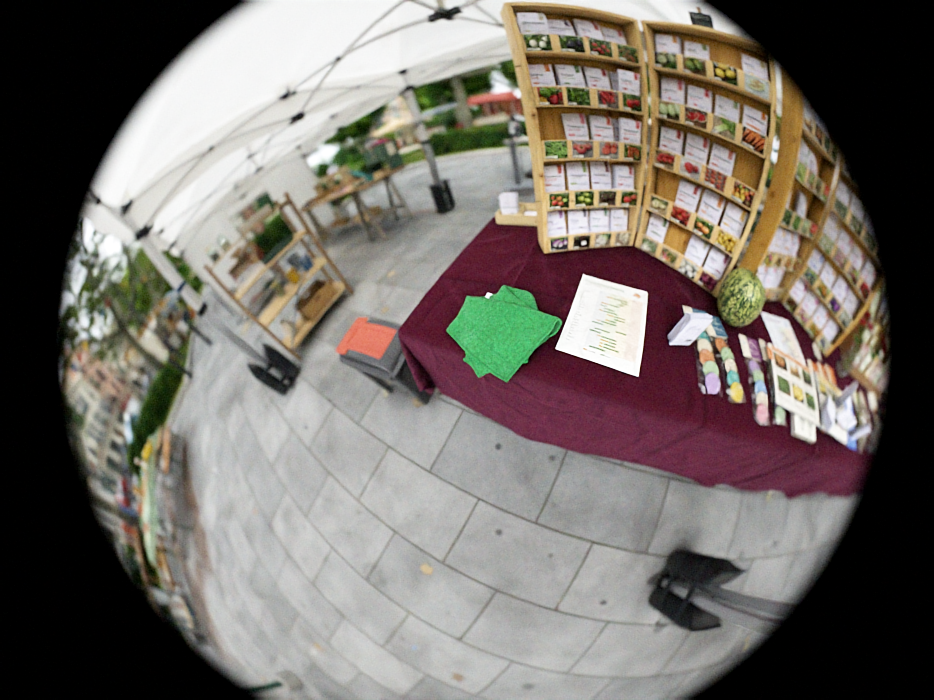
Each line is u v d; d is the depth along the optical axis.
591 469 0.948
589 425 0.594
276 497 1.116
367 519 0.997
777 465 0.236
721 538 0.458
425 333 0.664
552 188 0.598
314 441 1.352
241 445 1.451
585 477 0.934
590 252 0.724
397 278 2.221
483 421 1.226
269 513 1.037
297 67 0.495
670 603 0.305
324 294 1.992
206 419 1.829
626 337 0.510
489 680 0.306
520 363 0.528
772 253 0.275
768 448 0.236
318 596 0.669
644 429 0.472
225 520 0.967
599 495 0.864
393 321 1.852
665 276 0.592
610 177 0.547
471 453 1.137
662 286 0.573
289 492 1.136
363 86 1.156
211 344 3.249
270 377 1.509
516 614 0.589
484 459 1.105
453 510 0.977
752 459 0.299
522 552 0.792
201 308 0.872
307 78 0.587
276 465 1.278
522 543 0.819
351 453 1.256
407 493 1.065
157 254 0.462
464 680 0.314
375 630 0.551
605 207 0.645
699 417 0.350
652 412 0.407
